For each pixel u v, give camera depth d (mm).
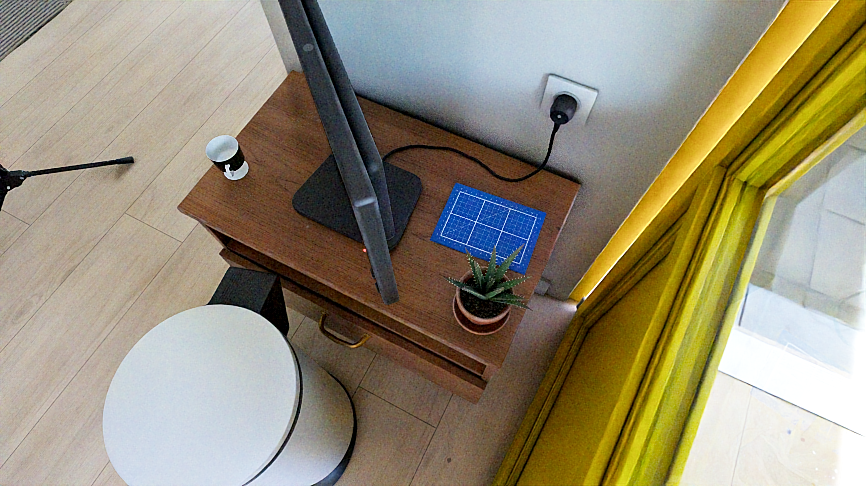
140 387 763
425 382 1347
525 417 1263
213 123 1751
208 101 1796
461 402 1323
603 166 873
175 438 729
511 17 701
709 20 575
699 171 728
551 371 1236
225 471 712
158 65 1877
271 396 756
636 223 998
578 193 973
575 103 761
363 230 522
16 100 1807
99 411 1323
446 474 1247
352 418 1275
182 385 762
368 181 486
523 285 832
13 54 1910
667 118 721
